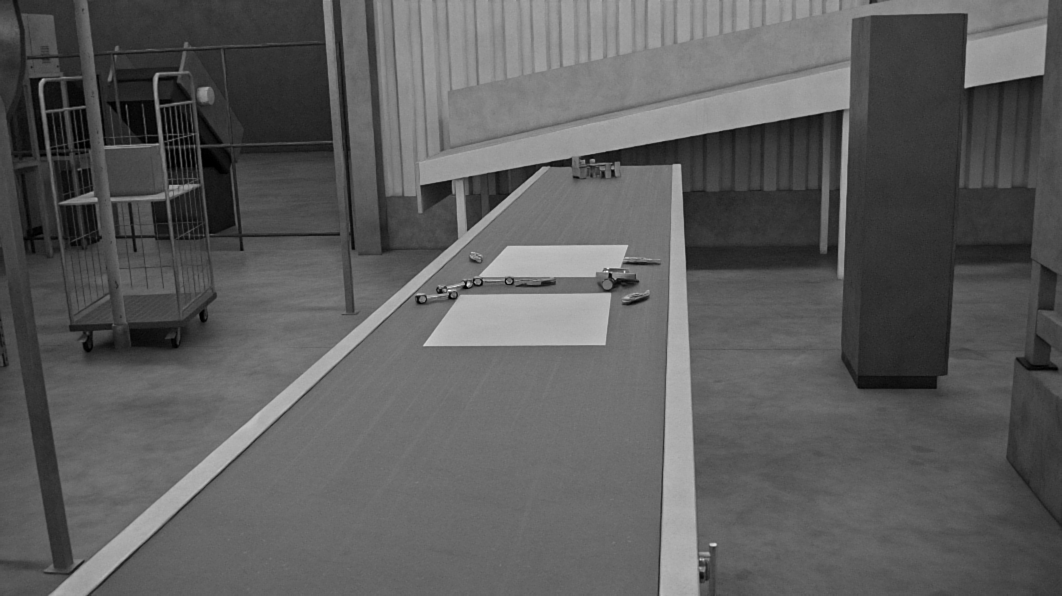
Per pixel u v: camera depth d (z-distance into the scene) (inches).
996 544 138.96
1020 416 160.47
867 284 200.15
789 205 352.20
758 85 300.93
